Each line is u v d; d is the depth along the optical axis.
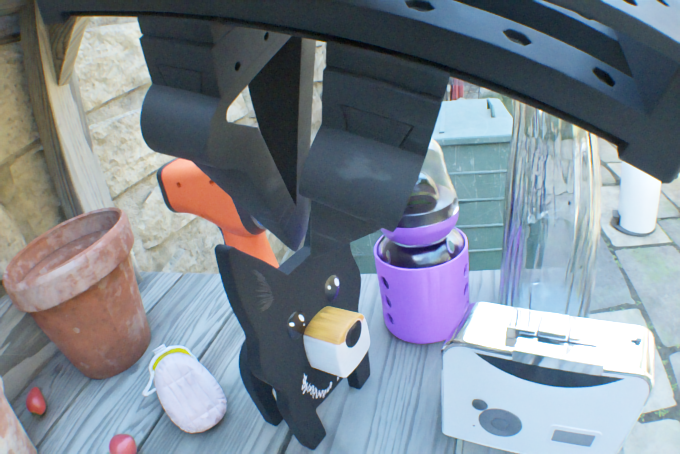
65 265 0.243
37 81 0.317
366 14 0.050
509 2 0.061
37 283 0.230
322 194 0.071
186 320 0.379
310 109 0.116
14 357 0.282
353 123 0.067
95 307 0.275
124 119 0.521
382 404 0.252
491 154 0.973
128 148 0.530
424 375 0.269
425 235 0.260
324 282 0.219
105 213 0.354
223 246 0.162
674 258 1.476
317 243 0.122
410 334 0.294
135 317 0.324
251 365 0.184
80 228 0.357
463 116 1.170
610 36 0.056
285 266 0.199
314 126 1.322
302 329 0.204
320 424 0.227
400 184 0.067
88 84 0.443
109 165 0.493
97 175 0.402
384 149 0.068
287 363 0.196
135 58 0.531
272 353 0.186
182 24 0.060
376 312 0.346
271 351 0.185
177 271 0.637
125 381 0.300
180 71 0.069
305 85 0.108
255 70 0.081
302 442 0.221
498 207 1.023
